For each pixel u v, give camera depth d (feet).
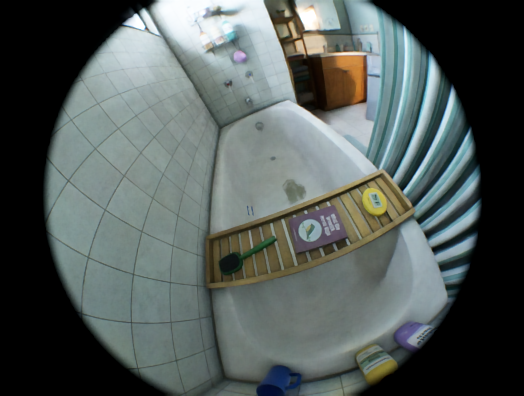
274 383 0.351
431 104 0.329
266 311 1.424
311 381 0.389
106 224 0.512
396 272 0.855
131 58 0.677
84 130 0.357
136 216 0.791
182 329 0.665
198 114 2.642
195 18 1.134
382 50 0.437
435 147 0.448
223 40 1.801
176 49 1.787
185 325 0.716
